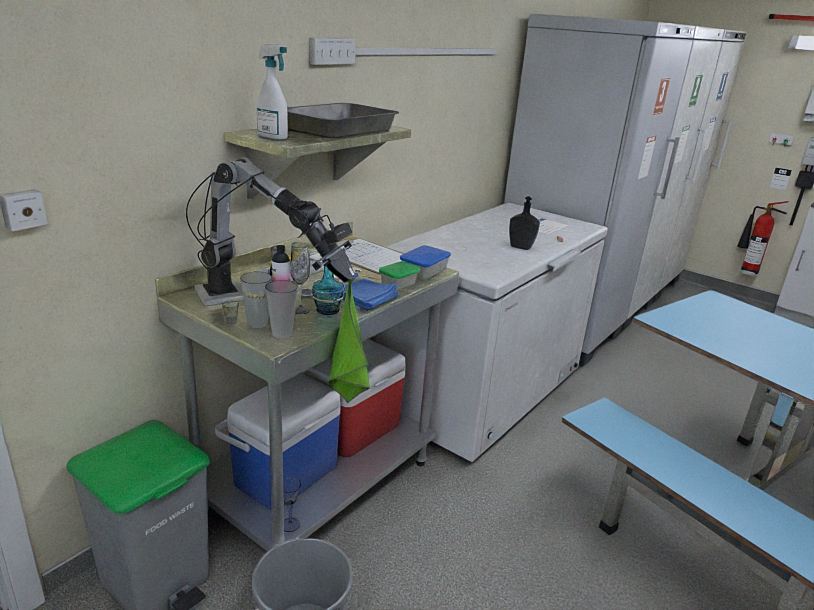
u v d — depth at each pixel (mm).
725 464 2836
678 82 3255
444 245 2706
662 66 2978
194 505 1910
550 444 2885
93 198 1713
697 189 4356
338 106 2299
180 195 1925
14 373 1688
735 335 2334
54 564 1973
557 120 3193
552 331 2956
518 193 3452
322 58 2168
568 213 3305
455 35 2778
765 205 4405
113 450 1878
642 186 3314
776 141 4239
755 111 4276
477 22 2880
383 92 2517
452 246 2701
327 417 2224
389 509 2439
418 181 2896
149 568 1849
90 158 1673
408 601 2063
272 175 2032
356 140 2050
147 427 1989
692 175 4116
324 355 1842
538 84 3199
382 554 2234
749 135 4340
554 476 2682
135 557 1790
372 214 2701
